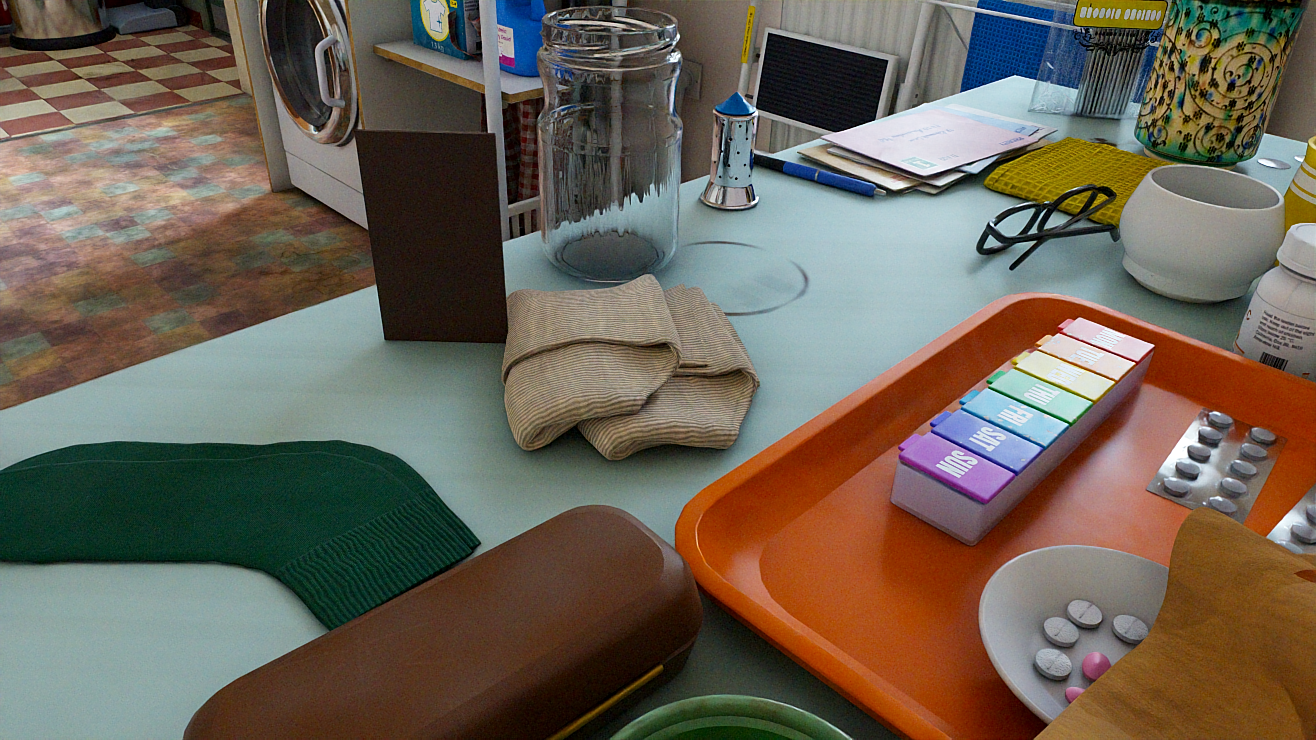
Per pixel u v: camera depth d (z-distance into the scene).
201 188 2.684
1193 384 0.489
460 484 0.415
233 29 3.404
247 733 0.249
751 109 0.670
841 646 0.336
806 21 1.803
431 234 0.486
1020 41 1.337
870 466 0.427
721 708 0.266
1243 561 0.289
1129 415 0.468
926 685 0.321
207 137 3.073
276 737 0.248
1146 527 0.395
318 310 0.548
